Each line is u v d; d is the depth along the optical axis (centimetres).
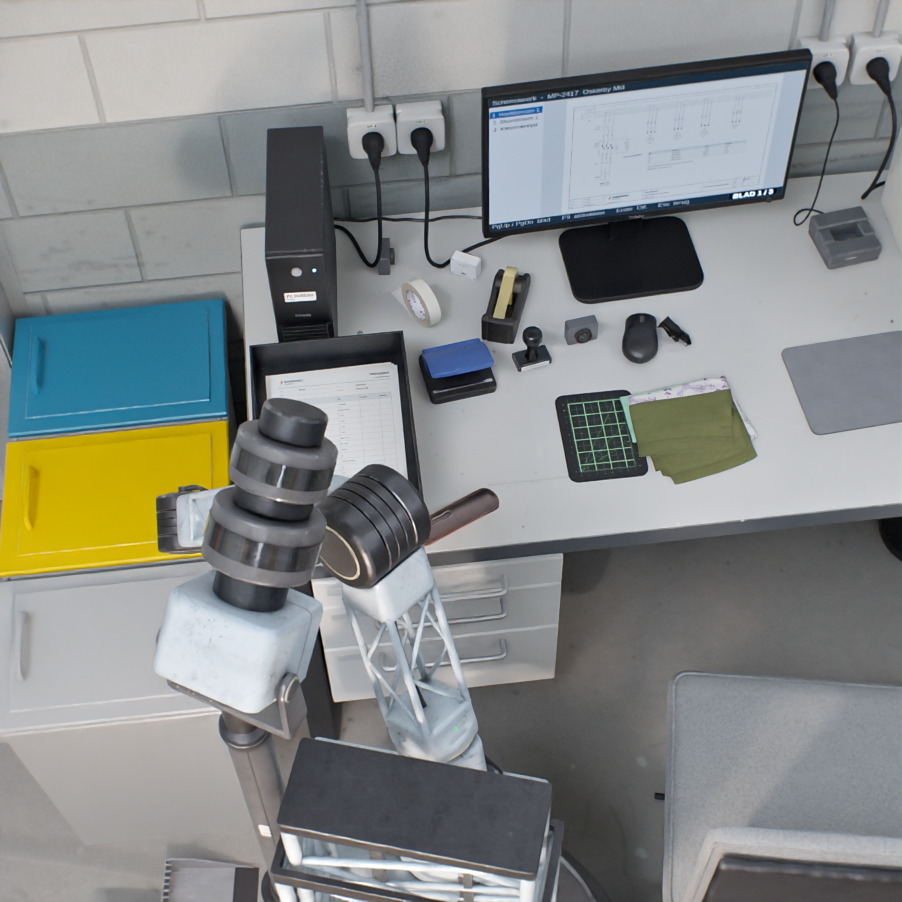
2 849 295.2
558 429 259.4
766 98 253.3
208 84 262.1
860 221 280.4
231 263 297.7
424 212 289.3
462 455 256.6
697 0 259.5
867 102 282.5
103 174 275.6
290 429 154.0
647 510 249.6
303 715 167.9
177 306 299.9
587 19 260.2
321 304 253.5
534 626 275.5
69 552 267.4
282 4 250.7
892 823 247.0
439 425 260.3
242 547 154.8
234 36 254.7
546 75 269.1
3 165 271.1
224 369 290.6
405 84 267.1
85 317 298.7
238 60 258.8
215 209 285.7
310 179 253.8
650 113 251.8
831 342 269.0
